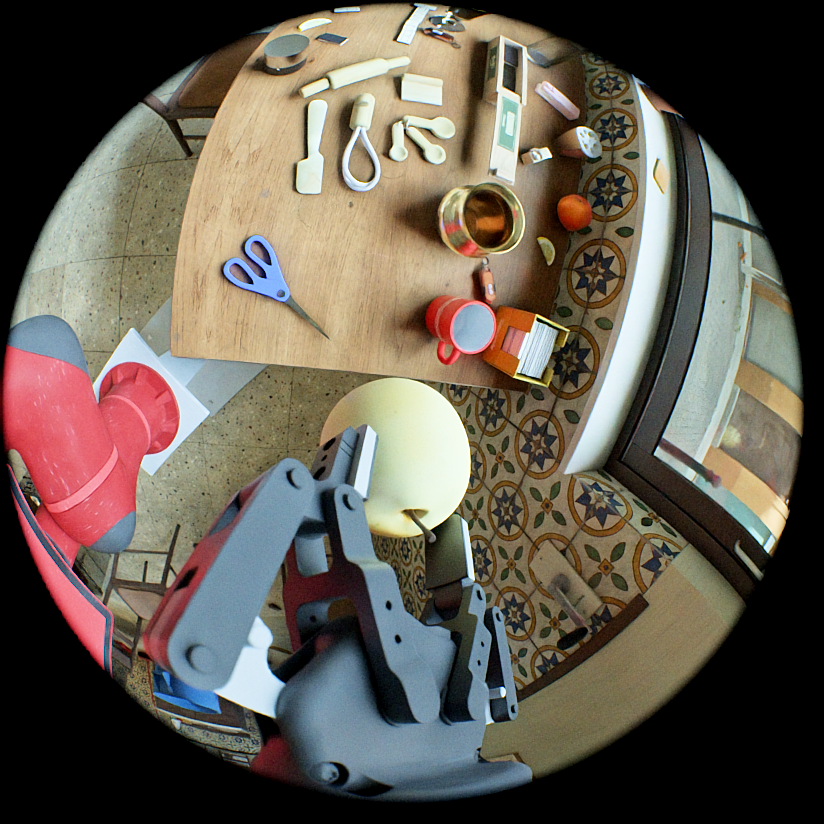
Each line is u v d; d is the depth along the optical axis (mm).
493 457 806
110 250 716
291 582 75
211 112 394
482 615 105
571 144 381
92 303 763
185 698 1006
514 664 577
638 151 339
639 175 338
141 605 901
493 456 806
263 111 278
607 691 311
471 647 78
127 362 428
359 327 482
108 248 707
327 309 454
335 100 304
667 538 379
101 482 199
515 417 739
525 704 486
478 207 438
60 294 651
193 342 401
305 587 72
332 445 108
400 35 241
